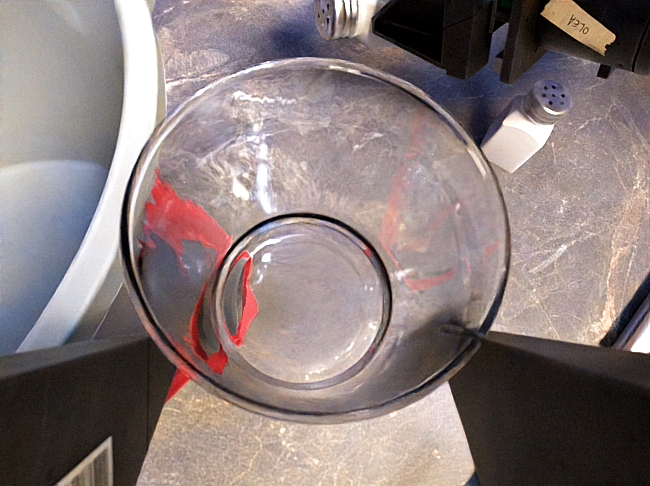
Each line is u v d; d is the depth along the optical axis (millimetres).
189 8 470
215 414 339
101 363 68
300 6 495
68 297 106
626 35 200
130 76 130
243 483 325
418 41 273
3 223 359
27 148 359
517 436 65
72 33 230
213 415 338
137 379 81
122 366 75
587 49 221
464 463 354
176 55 447
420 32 265
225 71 449
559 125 494
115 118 294
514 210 445
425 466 349
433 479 347
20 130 337
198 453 328
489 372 76
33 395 51
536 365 59
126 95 129
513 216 443
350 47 485
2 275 345
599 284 431
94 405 65
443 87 486
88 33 221
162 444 326
